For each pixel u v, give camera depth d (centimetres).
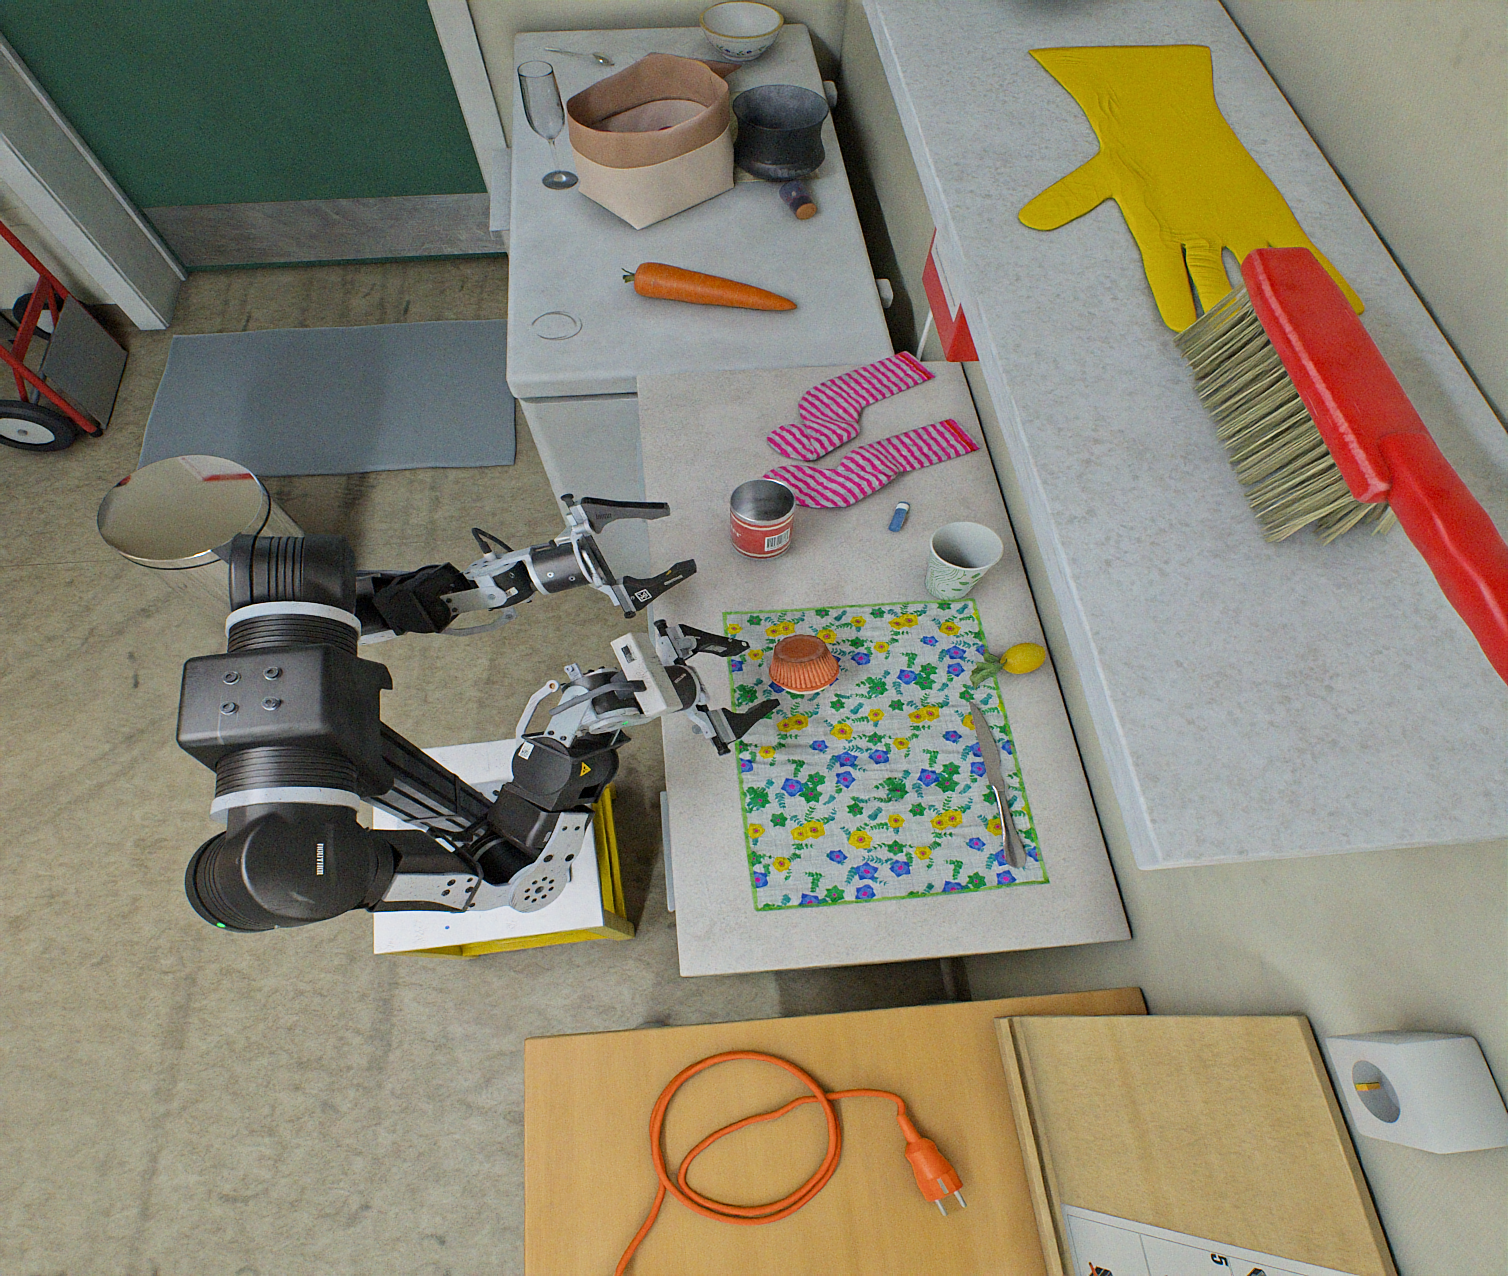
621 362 137.7
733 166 154.3
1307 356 37.9
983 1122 87.3
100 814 187.6
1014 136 54.0
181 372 244.3
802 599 112.7
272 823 67.0
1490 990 49.9
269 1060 166.0
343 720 72.5
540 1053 89.9
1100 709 37.4
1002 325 46.5
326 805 70.5
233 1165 158.0
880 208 172.3
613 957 175.4
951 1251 82.3
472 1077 165.1
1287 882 67.6
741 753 103.0
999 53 58.2
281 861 65.8
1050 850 98.2
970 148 53.4
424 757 101.3
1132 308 47.2
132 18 194.8
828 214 154.6
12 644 206.0
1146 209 50.5
